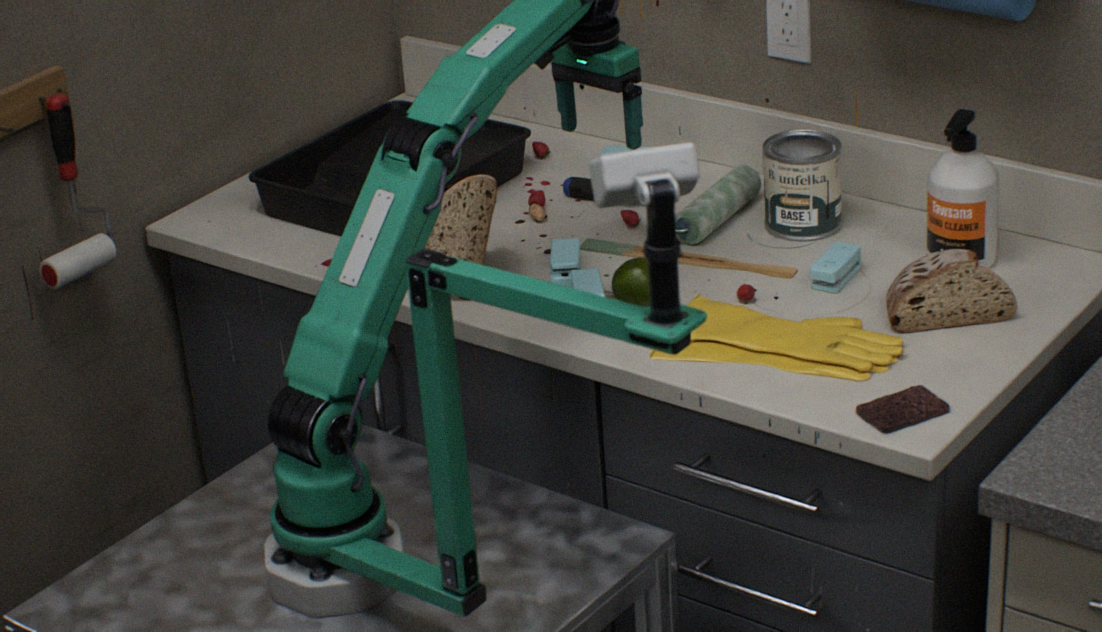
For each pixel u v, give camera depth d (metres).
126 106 2.958
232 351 3.068
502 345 2.669
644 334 1.967
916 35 2.807
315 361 2.396
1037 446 2.330
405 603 2.464
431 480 2.261
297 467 2.413
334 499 2.410
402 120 2.432
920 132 2.870
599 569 2.502
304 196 2.947
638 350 2.594
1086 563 2.272
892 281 2.716
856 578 2.506
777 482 2.519
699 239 2.834
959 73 2.791
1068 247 2.771
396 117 3.200
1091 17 2.631
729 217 2.900
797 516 2.522
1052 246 2.777
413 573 2.364
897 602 2.482
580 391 2.659
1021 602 2.352
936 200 2.690
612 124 3.178
